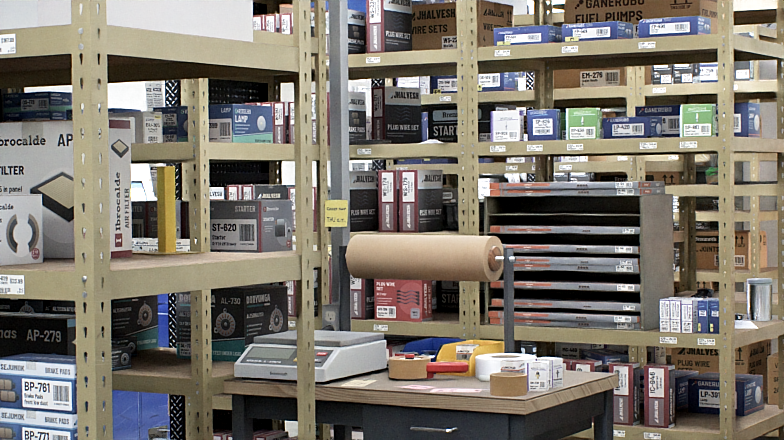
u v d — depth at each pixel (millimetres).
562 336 5334
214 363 4589
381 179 5692
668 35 5139
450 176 7934
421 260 4391
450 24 5890
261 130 4754
